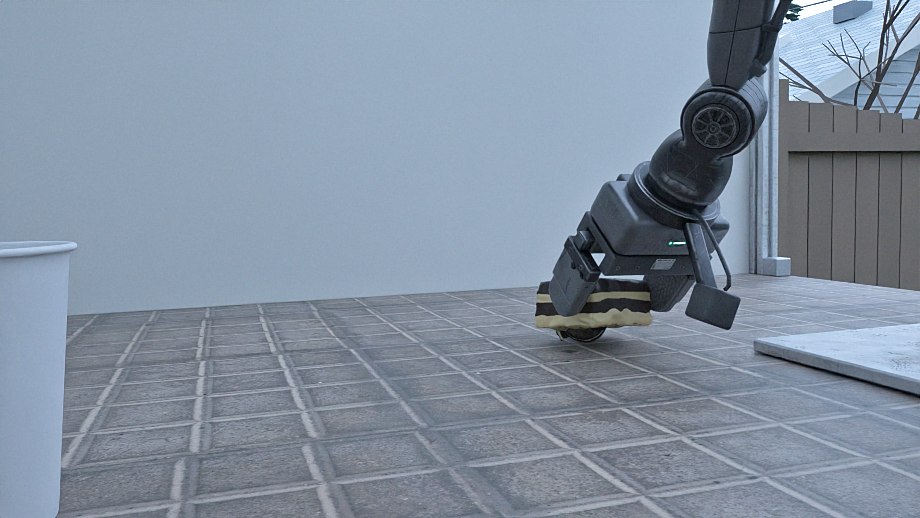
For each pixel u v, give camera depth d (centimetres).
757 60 47.9
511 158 104.8
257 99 94.2
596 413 43.5
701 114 49.5
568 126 107.0
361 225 99.1
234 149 93.8
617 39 108.4
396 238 100.7
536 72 105.0
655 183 54.4
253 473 35.1
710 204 55.4
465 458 36.4
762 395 46.5
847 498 30.5
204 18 91.7
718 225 56.5
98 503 32.0
